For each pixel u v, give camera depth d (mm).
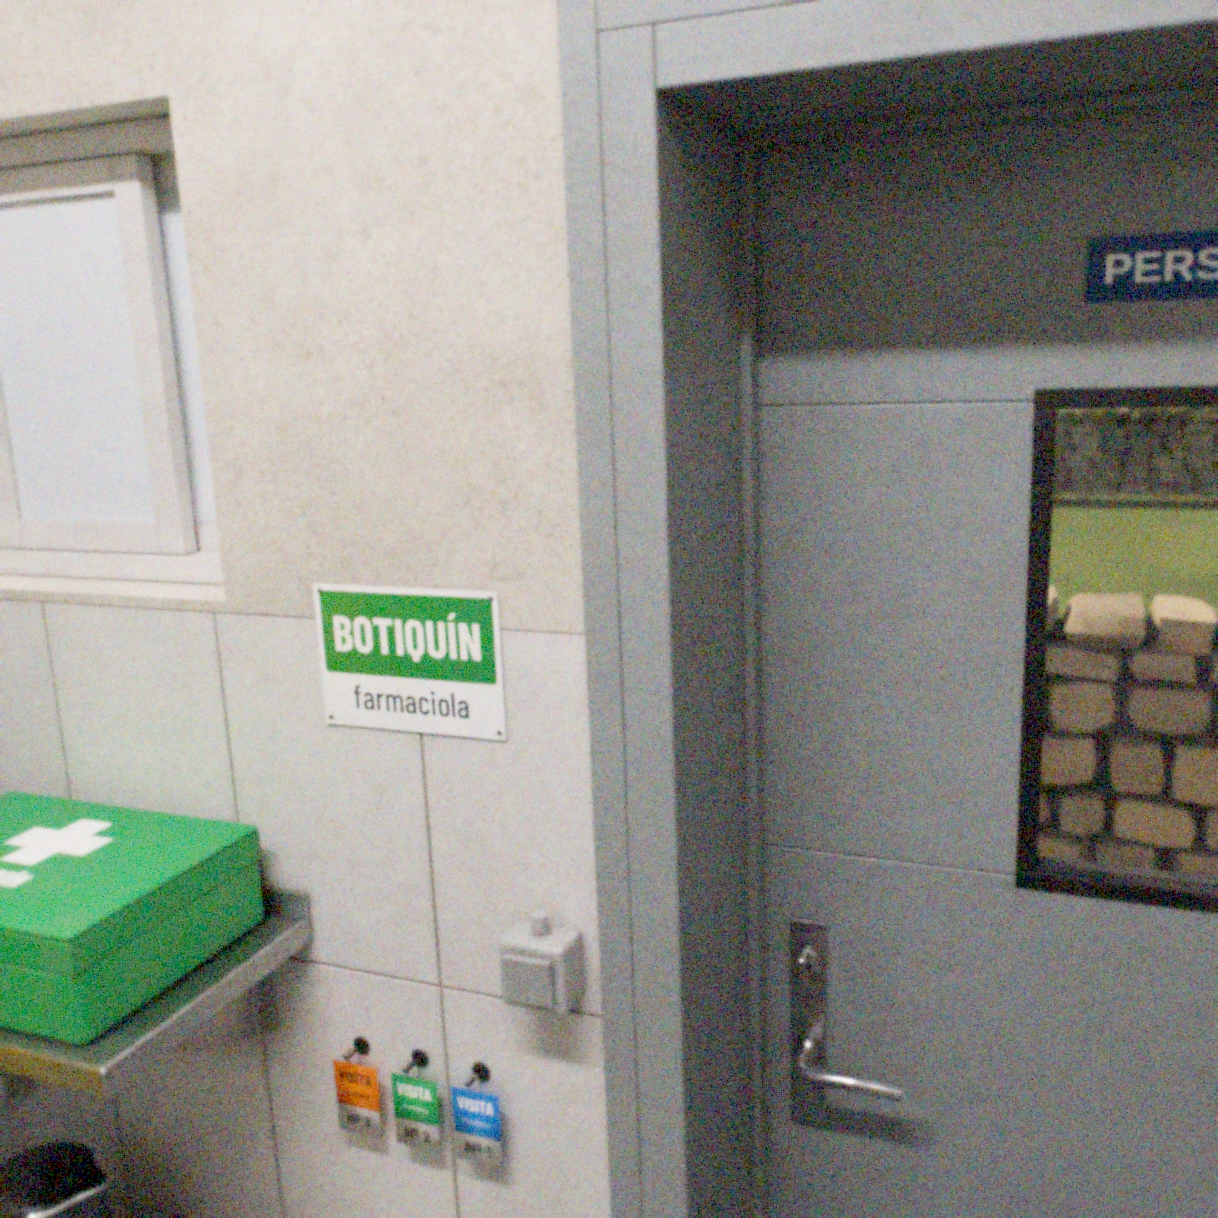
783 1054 1410
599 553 1066
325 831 1264
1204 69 962
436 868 1219
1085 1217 1312
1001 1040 1304
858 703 1281
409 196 1066
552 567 1093
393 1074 1279
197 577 1343
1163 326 1093
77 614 1330
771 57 919
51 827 1281
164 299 1307
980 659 1222
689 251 1055
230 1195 1445
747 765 1315
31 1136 1565
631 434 1030
